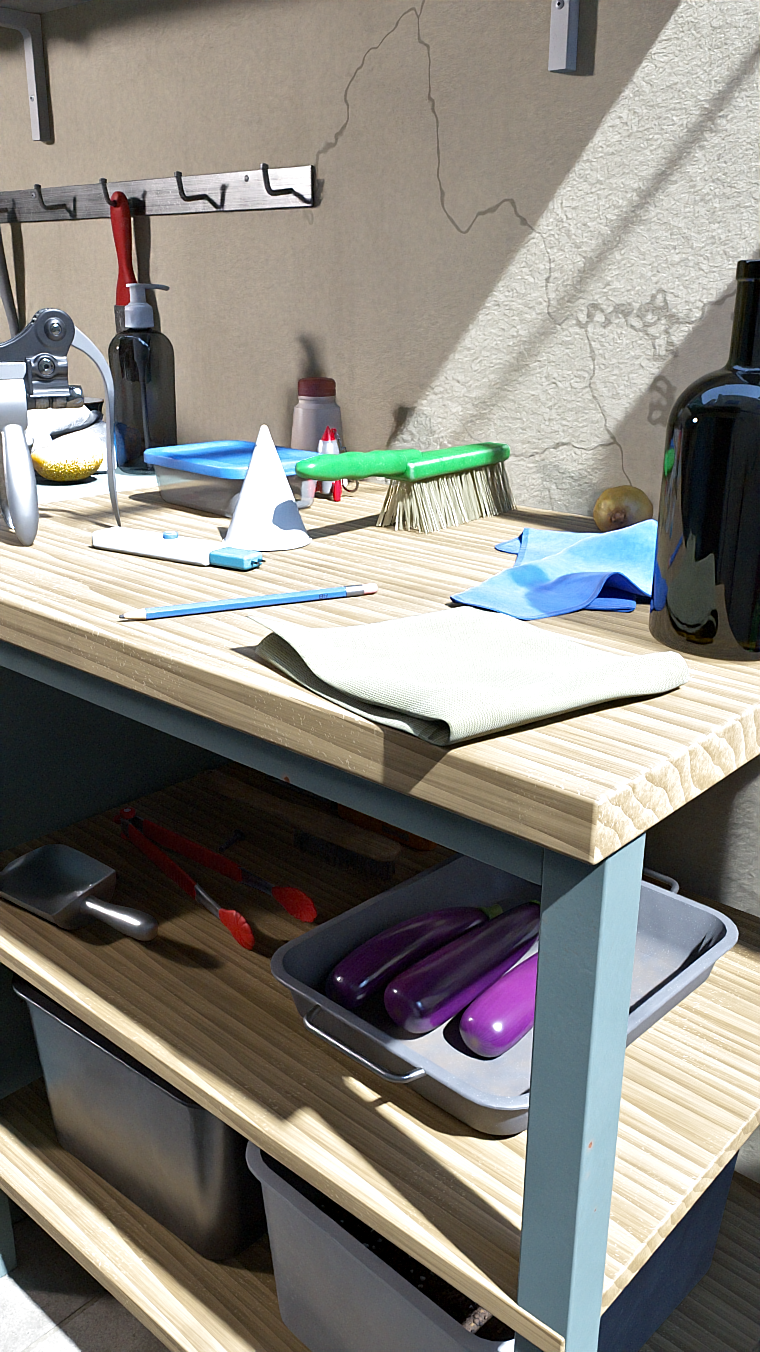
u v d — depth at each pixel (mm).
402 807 590
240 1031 849
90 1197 1057
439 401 1132
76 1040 1014
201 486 1170
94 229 1430
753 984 910
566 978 540
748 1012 875
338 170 1146
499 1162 724
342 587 757
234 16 1188
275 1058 820
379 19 1069
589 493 1042
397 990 825
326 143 1148
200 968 927
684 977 832
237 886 1053
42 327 879
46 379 893
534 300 1031
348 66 1106
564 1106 562
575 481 1049
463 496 1000
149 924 924
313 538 936
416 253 1106
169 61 1268
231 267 1283
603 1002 537
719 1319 936
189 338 1360
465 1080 795
